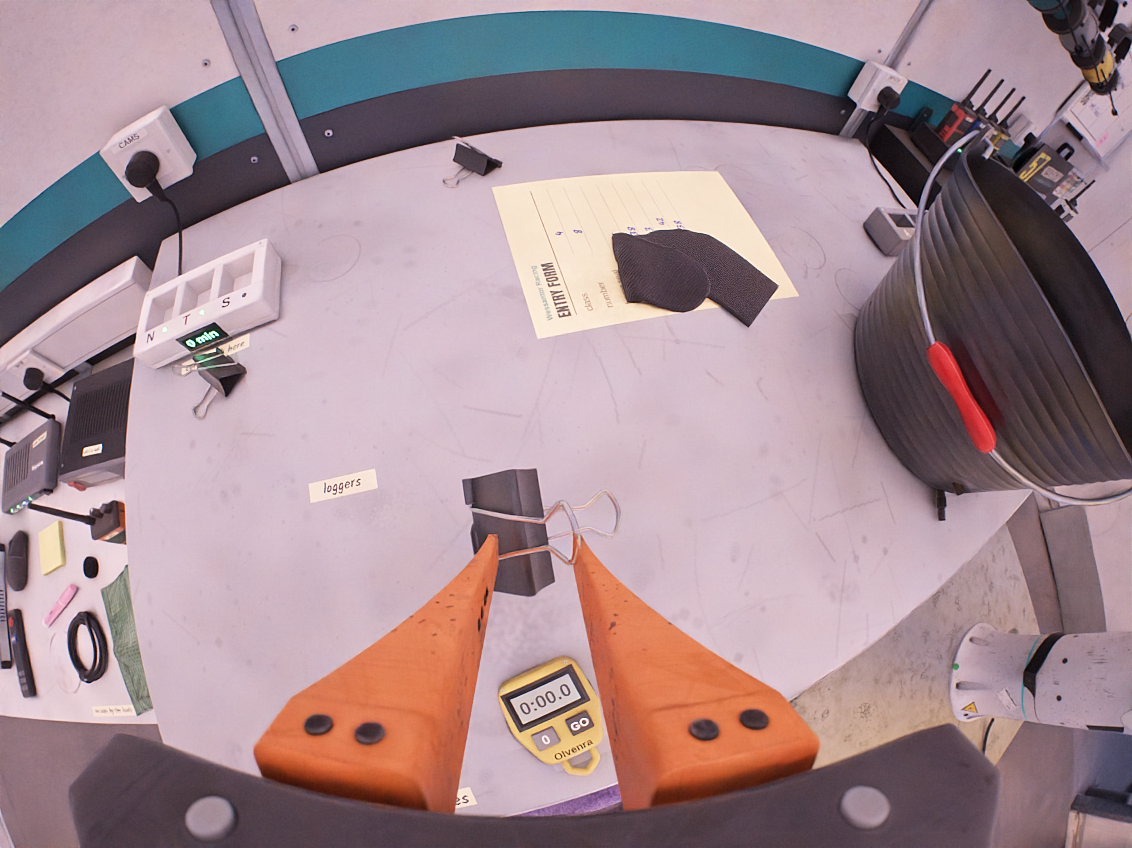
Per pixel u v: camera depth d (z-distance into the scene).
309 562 0.281
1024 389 0.181
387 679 0.058
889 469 0.348
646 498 0.320
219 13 0.189
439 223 0.395
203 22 0.189
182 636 0.243
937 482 0.321
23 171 0.170
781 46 0.395
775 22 0.357
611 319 0.370
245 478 0.295
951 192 0.216
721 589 0.301
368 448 0.314
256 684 0.242
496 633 0.279
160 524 0.271
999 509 0.346
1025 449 0.200
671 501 0.321
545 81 0.410
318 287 0.360
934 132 0.483
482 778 0.240
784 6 0.331
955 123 0.437
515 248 0.389
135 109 0.219
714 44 0.391
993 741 0.345
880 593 0.306
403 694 0.054
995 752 0.338
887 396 0.329
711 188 0.451
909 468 0.341
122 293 0.363
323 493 0.299
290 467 0.303
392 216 0.396
